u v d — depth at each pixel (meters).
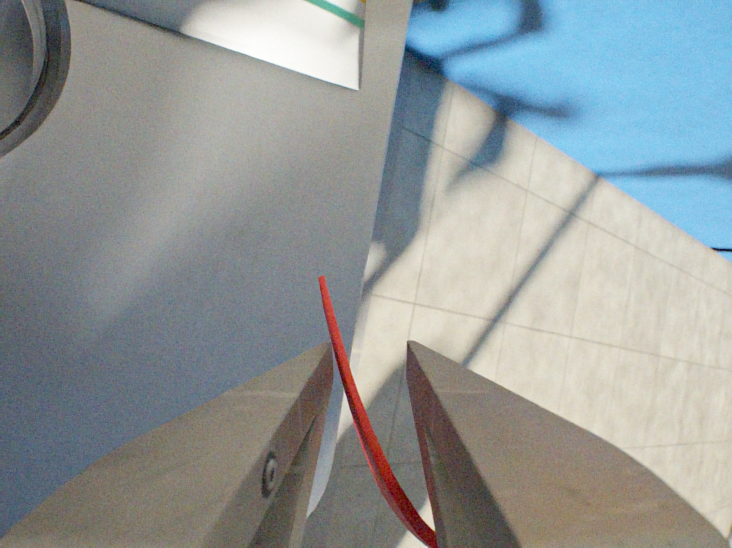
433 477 0.101
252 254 0.295
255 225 0.294
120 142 0.247
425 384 0.104
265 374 0.103
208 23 0.259
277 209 0.302
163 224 0.262
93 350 0.246
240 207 0.288
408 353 0.123
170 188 0.263
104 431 0.252
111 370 0.252
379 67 0.342
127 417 0.258
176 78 0.261
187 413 0.085
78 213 0.238
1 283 0.221
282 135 0.301
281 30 0.284
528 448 0.073
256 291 0.298
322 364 0.115
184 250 0.270
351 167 0.333
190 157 0.268
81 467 0.246
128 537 0.056
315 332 0.326
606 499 0.061
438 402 0.092
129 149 0.249
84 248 0.240
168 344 0.268
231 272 0.287
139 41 0.248
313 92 0.312
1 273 0.221
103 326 0.248
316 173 0.317
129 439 0.259
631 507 0.059
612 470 0.067
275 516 0.096
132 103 0.249
